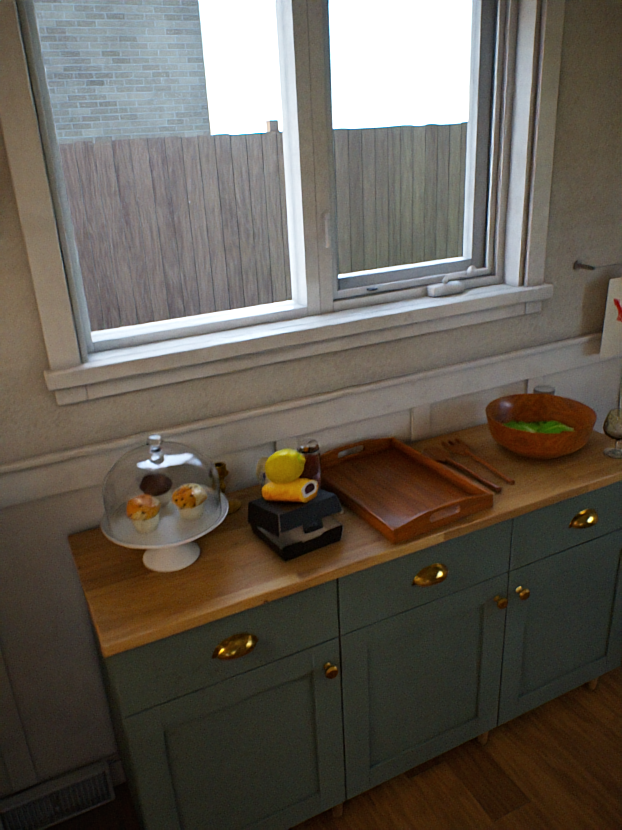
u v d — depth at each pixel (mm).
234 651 1432
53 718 1846
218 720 1517
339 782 1758
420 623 1697
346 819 1867
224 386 1753
